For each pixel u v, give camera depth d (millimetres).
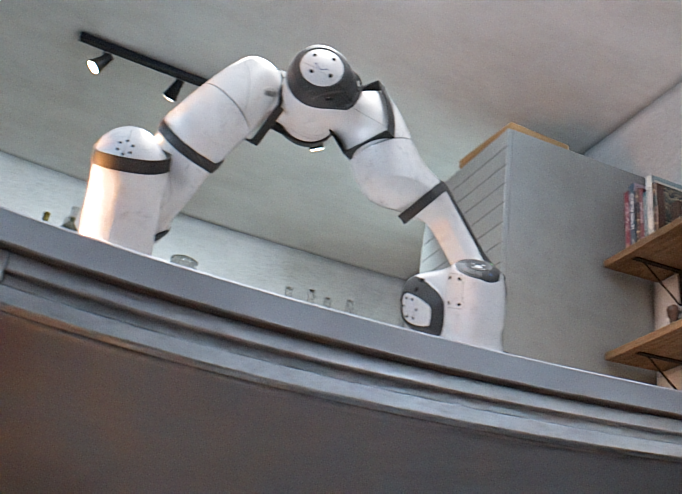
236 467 1040
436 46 3072
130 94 3328
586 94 3294
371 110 1397
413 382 650
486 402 686
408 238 4273
